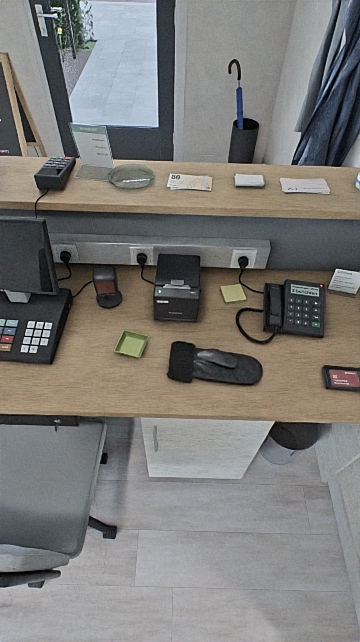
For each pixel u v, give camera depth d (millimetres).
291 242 1302
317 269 1403
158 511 1568
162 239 1280
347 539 1456
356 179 1175
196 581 1421
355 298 1319
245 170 1231
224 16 2447
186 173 1212
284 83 2608
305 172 1232
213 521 1549
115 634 1320
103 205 1102
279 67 2672
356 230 1254
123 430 1782
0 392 1063
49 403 1046
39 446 1269
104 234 1291
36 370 1110
